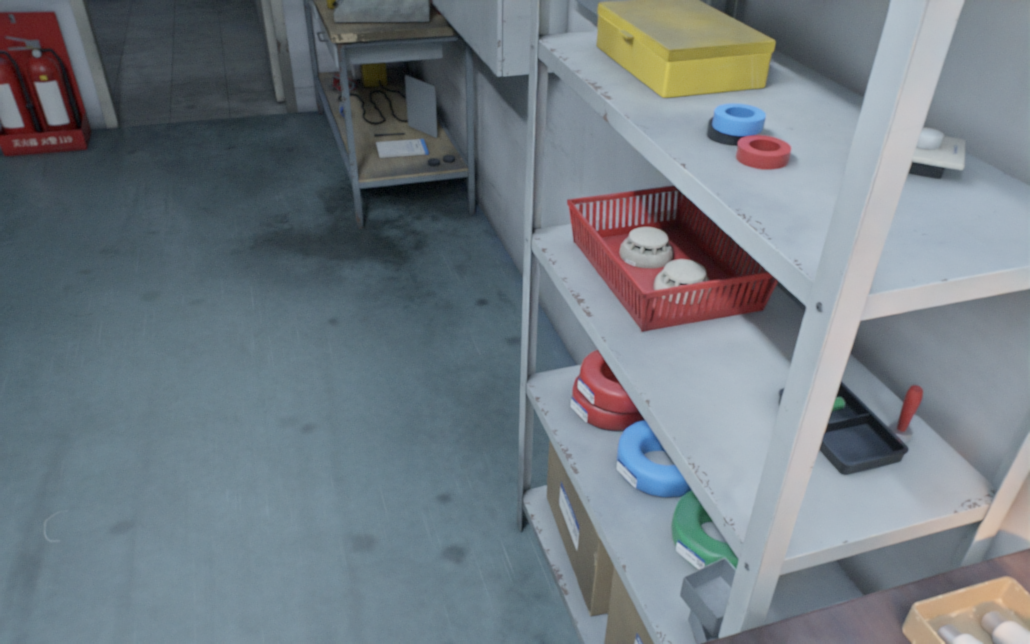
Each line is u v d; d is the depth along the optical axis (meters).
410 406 2.529
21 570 2.006
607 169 2.212
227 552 2.062
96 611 1.916
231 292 3.023
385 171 3.398
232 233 3.381
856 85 1.258
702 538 1.428
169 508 2.175
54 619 1.898
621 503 1.561
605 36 1.339
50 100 3.880
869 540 1.027
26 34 3.874
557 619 1.928
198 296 2.996
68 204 3.545
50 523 2.124
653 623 1.351
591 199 1.577
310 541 2.096
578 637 1.784
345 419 2.474
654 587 1.408
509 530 2.140
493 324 2.901
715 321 1.399
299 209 3.571
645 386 1.250
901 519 1.047
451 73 3.735
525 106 2.795
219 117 4.396
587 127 2.299
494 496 2.235
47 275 3.083
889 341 1.280
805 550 1.002
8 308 2.901
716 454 1.133
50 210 3.497
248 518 2.153
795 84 1.250
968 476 1.113
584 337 2.604
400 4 3.065
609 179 2.210
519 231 3.108
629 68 1.274
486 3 2.322
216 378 2.617
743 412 1.207
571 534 1.861
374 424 2.459
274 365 2.679
